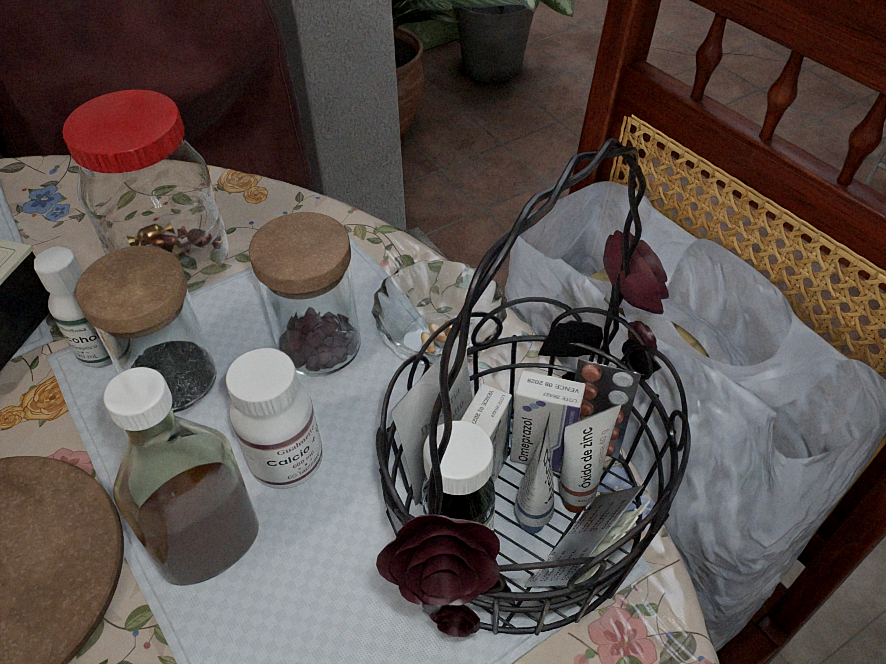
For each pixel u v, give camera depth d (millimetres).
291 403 541
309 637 518
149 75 1041
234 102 1174
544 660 507
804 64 2400
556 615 524
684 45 2487
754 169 620
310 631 521
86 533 558
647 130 692
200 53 1070
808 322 1706
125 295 558
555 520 571
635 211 447
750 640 813
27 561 545
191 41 1069
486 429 521
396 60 2017
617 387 549
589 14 2631
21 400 654
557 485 589
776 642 812
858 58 518
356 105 1598
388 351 680
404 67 1955
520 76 2383
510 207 1978
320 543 562
